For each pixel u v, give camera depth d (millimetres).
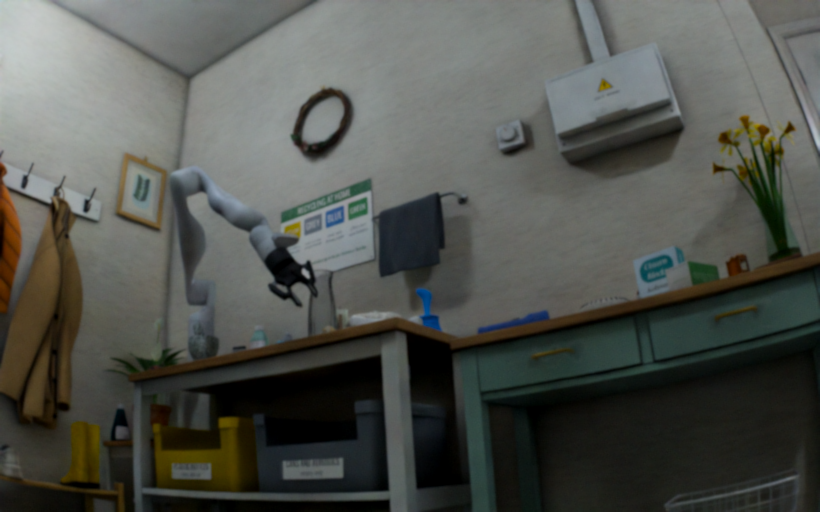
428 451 1526
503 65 1914
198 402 2307
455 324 1768
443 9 2129
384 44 2248
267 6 2574
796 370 1210
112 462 2055
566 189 1682
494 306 1714
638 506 1342
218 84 2829
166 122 2809
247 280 2319
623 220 1565
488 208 1809
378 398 1847
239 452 1620
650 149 1568
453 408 1699
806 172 1299
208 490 1631
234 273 2374
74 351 2119
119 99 2576
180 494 1658
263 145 2486
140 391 1884
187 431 1962
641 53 1526
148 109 2723
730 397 1291
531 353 1263
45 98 2208
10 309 1907
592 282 1571
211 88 2856
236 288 2344
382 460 1360
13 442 1763
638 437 1394
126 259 2446
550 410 1542
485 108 1909
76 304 2096
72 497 1911
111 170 2469
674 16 1612
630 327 1159
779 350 1100
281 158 2397
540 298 1643
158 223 2625
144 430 1853
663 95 1463
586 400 1496
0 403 1764
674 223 1483
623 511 1359
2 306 1794
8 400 1800
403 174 2024
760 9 2201
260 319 2223
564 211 1669
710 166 1460
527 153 1782
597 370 1174
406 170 2021
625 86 1531
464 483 1548
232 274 2379
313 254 2150
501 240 1756
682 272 1156
